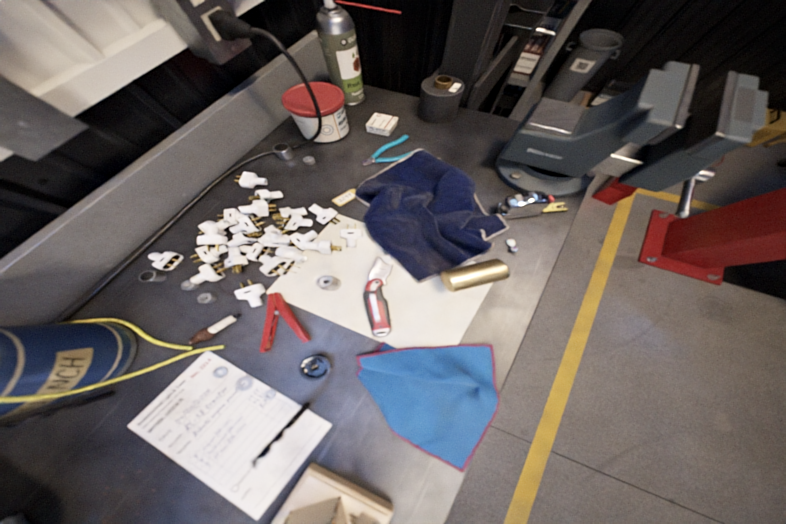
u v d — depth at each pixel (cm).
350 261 38.9
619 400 105.4
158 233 40.6
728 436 100.0
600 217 140.9
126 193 34.8
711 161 30.0
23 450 29.7
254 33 30.2
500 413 104.0
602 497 93.0
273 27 42.6
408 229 39.2
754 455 97.5
